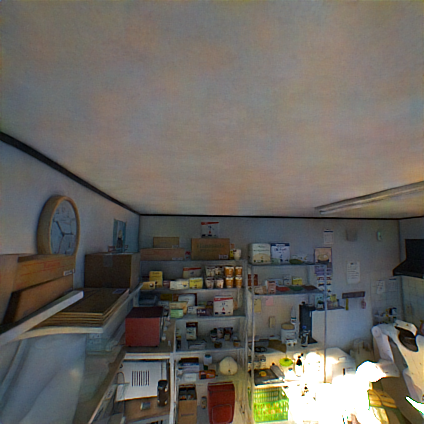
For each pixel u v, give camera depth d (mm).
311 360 2646
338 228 3335
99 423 1194
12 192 701
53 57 382
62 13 316
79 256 1220
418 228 3165
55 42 355
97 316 795
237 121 616
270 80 451
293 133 684
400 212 2709
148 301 2455
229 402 2508
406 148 762
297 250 3203
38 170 826
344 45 352
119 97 503
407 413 2913
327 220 3323
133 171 1079
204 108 554
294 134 690
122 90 478
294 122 618
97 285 1261
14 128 632
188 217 3033
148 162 951
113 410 1634
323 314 3153
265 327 3015
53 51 371
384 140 708
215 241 2684
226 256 2681
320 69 412
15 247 720
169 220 2992
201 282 2566
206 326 2908
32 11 324
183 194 1638
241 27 327
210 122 621
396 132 647
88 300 955
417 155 824
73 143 745
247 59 395
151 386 1731
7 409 829
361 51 363
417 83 443
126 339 1699
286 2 288
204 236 2776
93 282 1259
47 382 960
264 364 2858
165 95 502
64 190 1042
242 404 2812
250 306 3018
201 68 419
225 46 365
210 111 567
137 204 2128
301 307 2949
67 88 459
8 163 686
